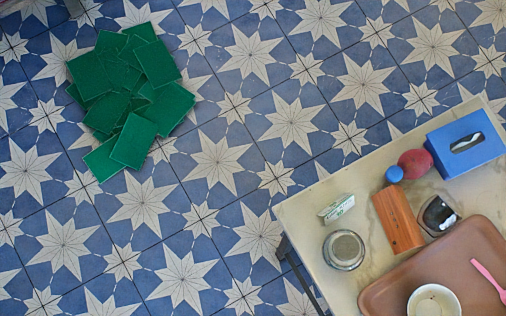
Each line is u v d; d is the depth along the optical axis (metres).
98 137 2.517
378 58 2.607
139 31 2.625
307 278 2.404
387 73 2.592
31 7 2.656
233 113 2.552
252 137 2.531
